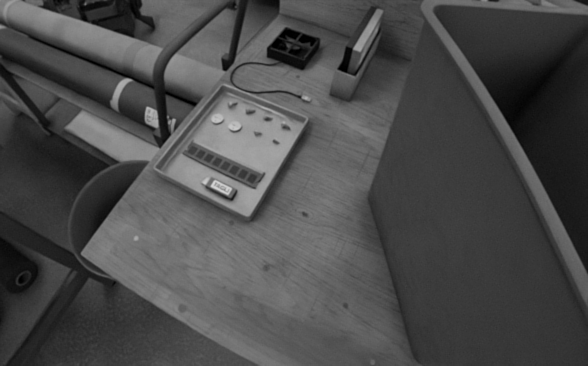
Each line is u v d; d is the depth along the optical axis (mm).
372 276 424
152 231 436
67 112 1464
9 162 1470
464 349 245
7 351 855
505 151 176
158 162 470
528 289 167
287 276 418
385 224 413
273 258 429
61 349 1072
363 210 472
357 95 588
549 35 279
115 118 1003
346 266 429
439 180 261
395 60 648
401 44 630
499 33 269
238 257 427
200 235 438
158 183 474
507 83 332
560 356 144
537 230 157
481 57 293
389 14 589
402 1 556
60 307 959
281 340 377
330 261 431
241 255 428
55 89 1058
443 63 224
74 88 981
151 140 967
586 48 292
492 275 202
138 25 2068
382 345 379
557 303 145
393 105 582
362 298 408
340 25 660
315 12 661
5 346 861
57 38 1060
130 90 914
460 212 235
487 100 182
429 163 274
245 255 429
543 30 272
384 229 420
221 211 458
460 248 241
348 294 410
